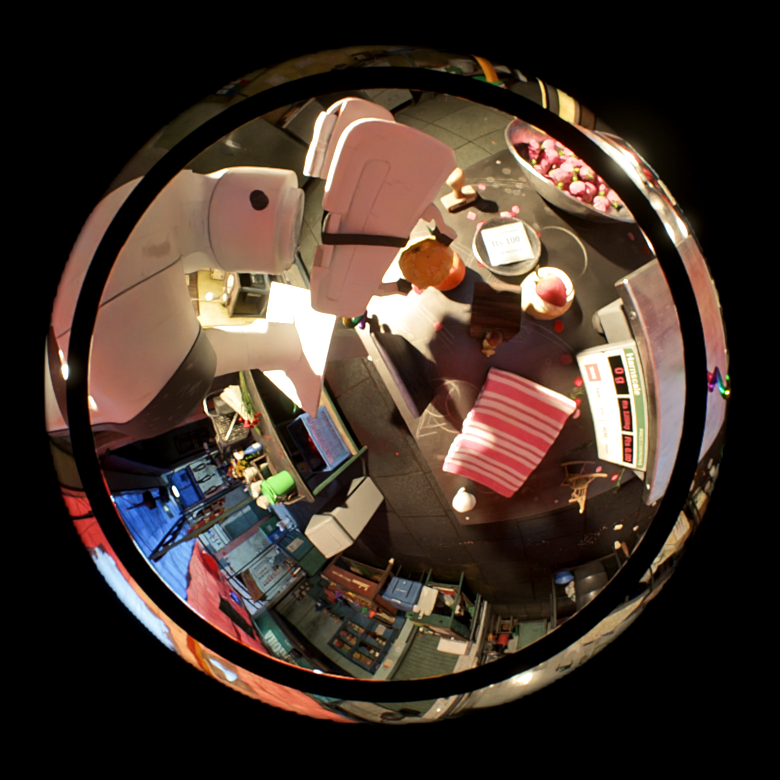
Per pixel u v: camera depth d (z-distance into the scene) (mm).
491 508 306
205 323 781
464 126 456
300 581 3147
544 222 154
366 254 126
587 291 154
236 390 976
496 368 247
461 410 301
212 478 4313
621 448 124
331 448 1365
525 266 185
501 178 155
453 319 273
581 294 161
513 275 208
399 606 1348
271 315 455
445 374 301
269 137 468
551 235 156
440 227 110
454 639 804
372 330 351
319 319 370
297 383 465
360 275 149
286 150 686
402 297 305
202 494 2801
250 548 3997
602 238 108
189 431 3041
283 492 908
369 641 1575
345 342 604
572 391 199
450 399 307
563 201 98
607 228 94
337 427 1522
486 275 228
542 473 243
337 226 92
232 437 1179
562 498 224
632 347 89
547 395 209
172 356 56
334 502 1431
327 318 358
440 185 71
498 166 146
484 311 189
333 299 180
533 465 234
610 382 131
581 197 89
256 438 1194
